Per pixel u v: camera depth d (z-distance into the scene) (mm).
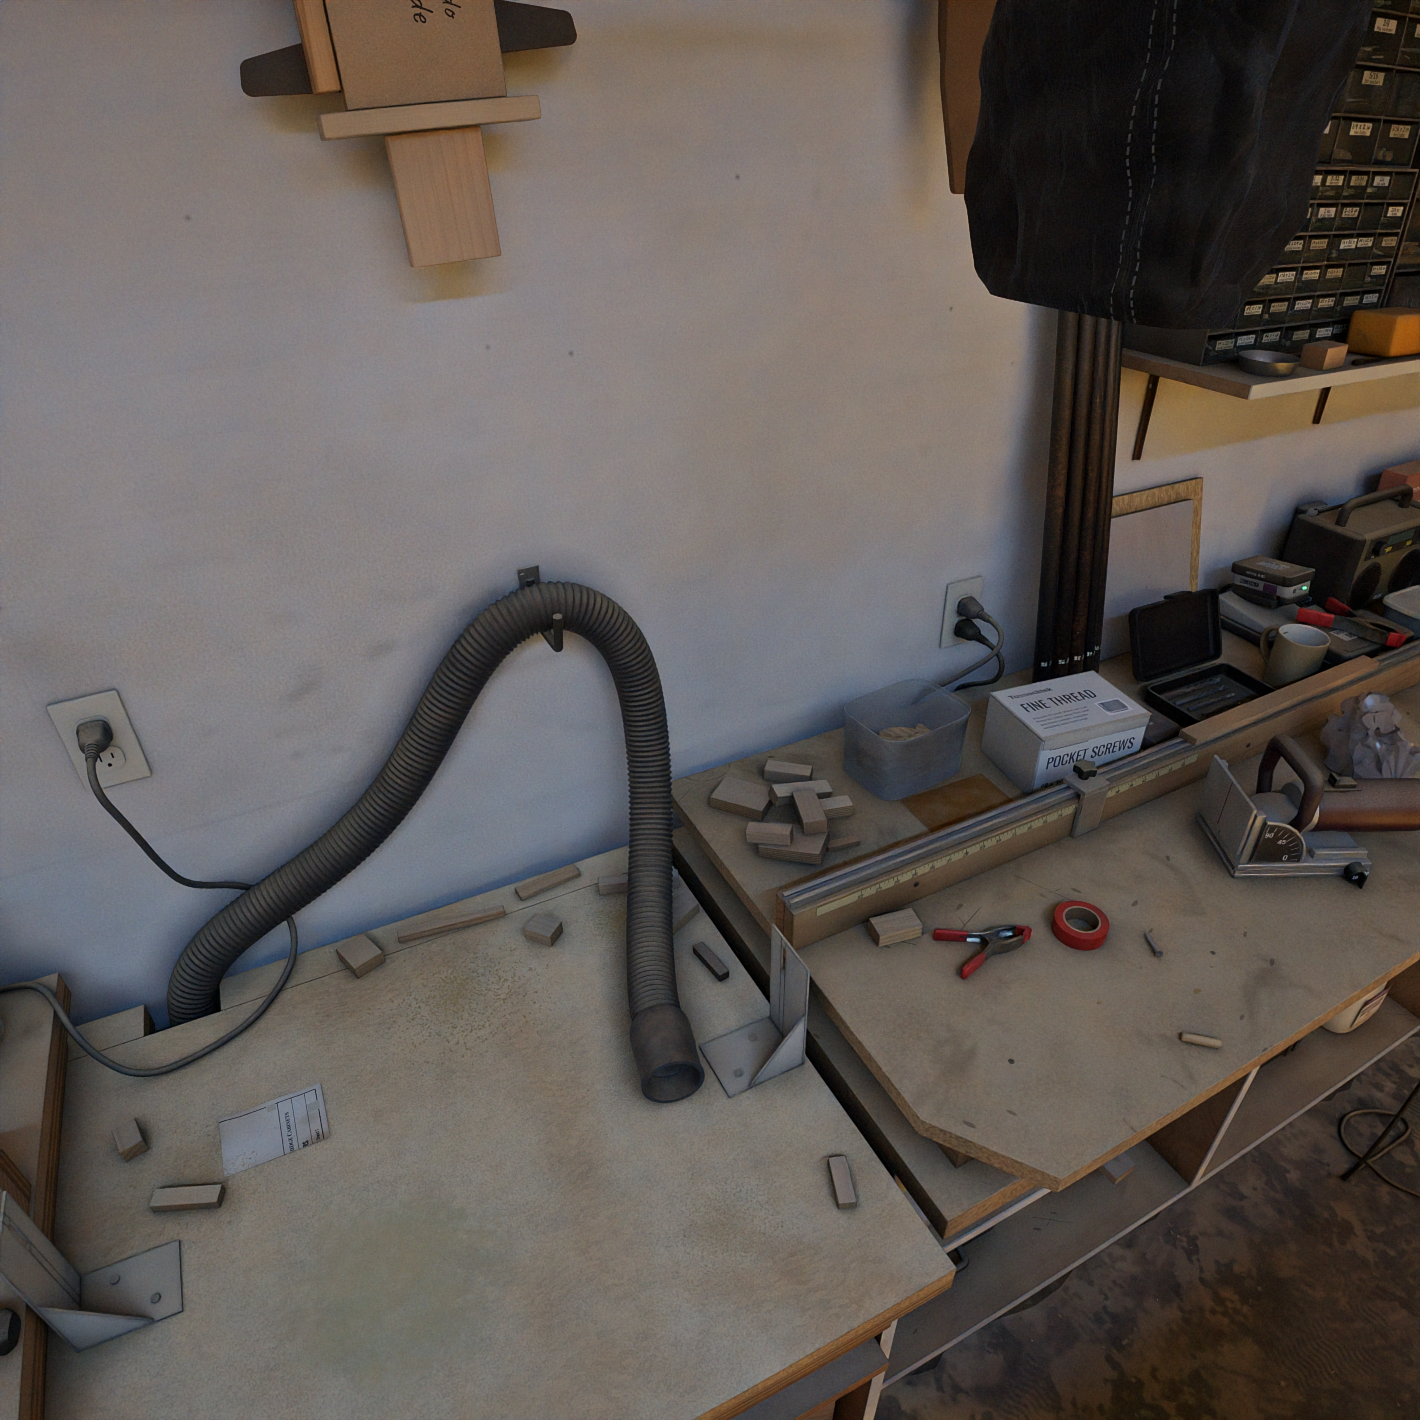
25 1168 824
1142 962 1008
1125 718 1238
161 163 755
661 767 1189
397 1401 740
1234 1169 1686
